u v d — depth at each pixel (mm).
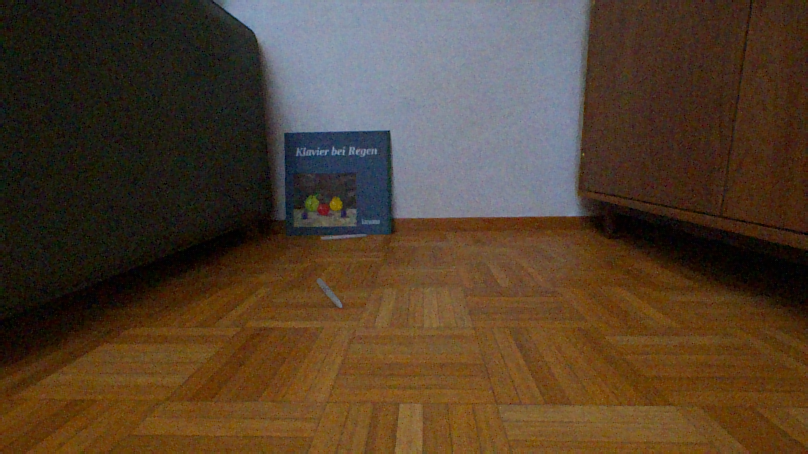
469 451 292
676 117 663
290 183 1142
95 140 527
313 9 1080
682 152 649
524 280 691
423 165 1154
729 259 799
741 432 306
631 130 807
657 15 713
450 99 1112
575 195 1151
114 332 512
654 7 722
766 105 489
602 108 936
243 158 960
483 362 418
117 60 568
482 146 1135
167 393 374
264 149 1090
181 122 717
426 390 370
